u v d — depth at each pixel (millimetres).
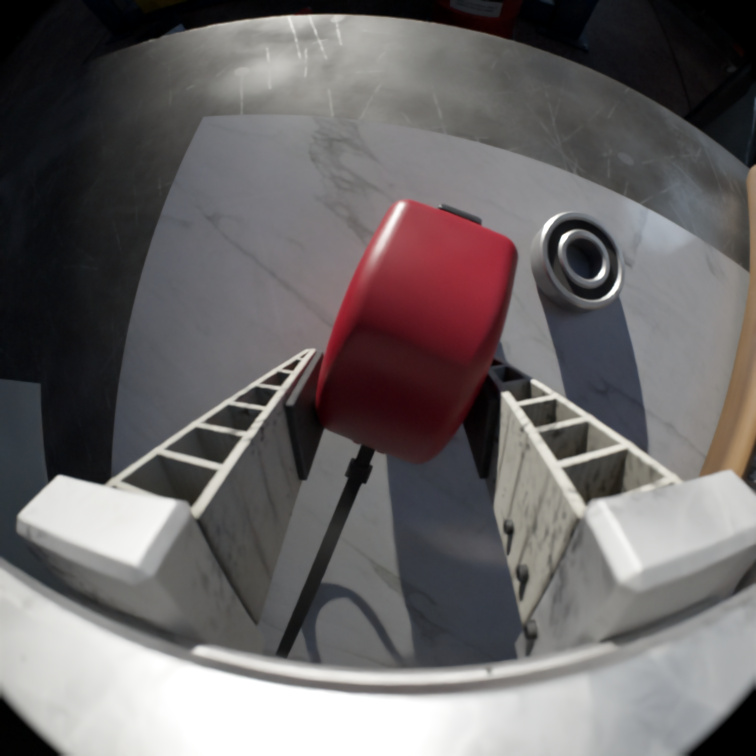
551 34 948
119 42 1105
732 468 96
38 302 142
